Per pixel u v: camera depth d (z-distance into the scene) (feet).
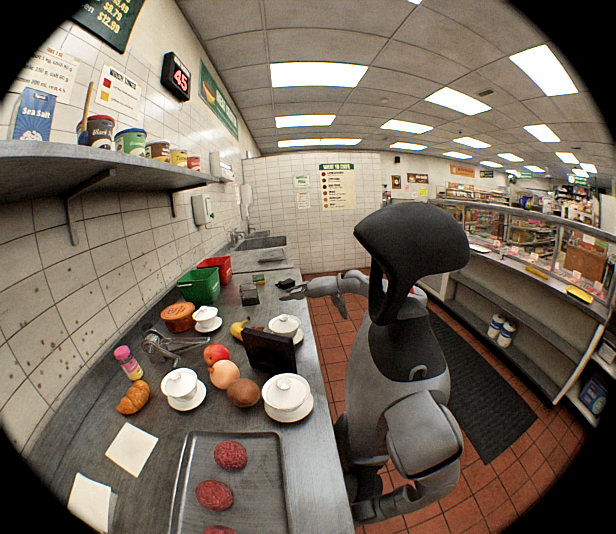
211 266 3.514
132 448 0.736
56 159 0.466
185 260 3.778
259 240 8.340
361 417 0.719
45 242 0.824
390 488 1.811
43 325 0.719
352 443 0.905
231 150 7.821
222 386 1.382
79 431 0.620
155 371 1.591
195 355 1.884
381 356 0.791
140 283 2.313
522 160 11.988
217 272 3.272
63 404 0.623
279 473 0.776
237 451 0.809
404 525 0.985
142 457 0.699
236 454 0.788
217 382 1.379
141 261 2.380
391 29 2.869
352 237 11.619
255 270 4.408
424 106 8.148
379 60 4.765
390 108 9.321
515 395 2.405
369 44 3.874
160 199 2.901
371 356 0.846
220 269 3.550
